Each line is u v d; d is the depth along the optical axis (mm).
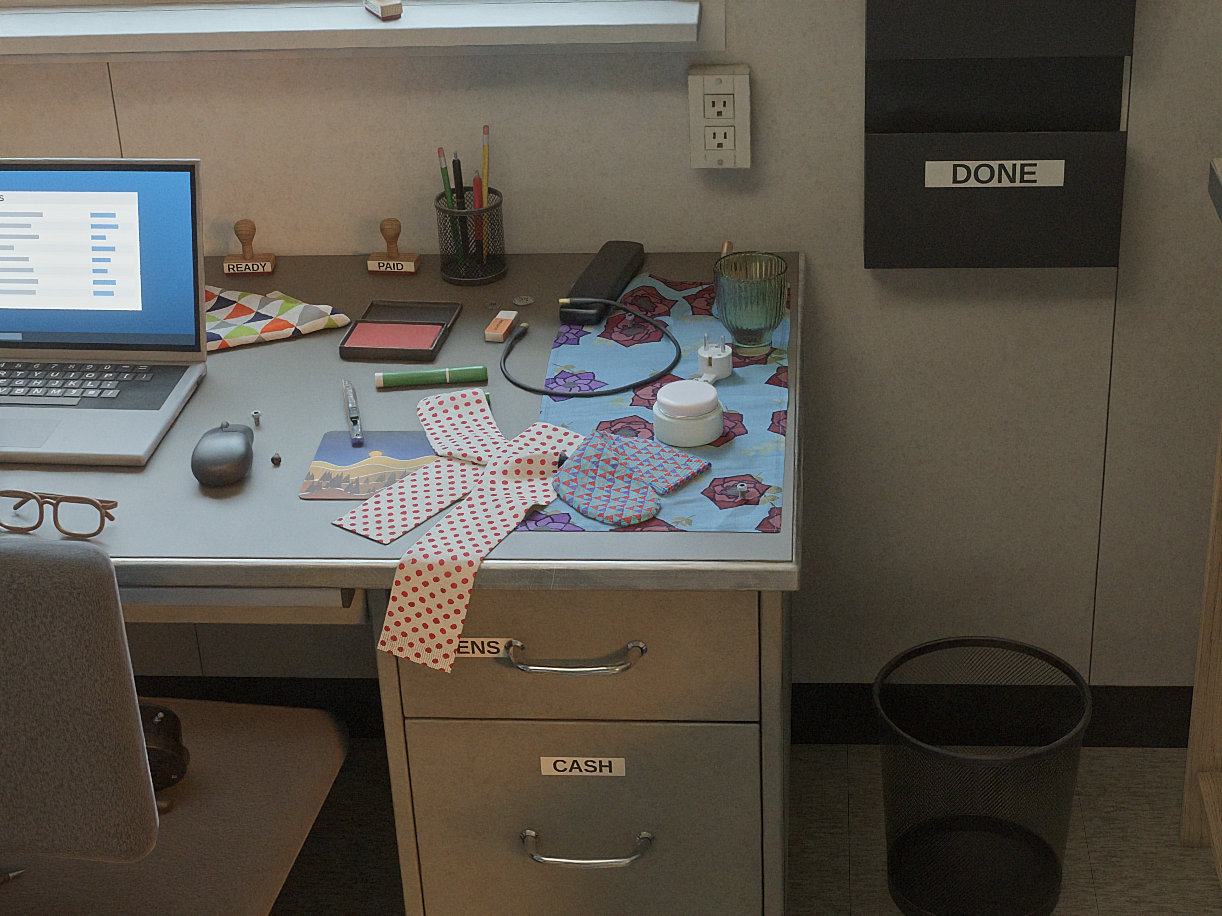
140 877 2125
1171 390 2757
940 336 2748
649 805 2242
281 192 2730
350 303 2618
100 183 2435
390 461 2258
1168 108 2586
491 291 2631
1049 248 2610
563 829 2266
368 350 2473
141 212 2434
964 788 2555
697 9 2536
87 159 2433
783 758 2262
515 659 2138
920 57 2513
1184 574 2879
